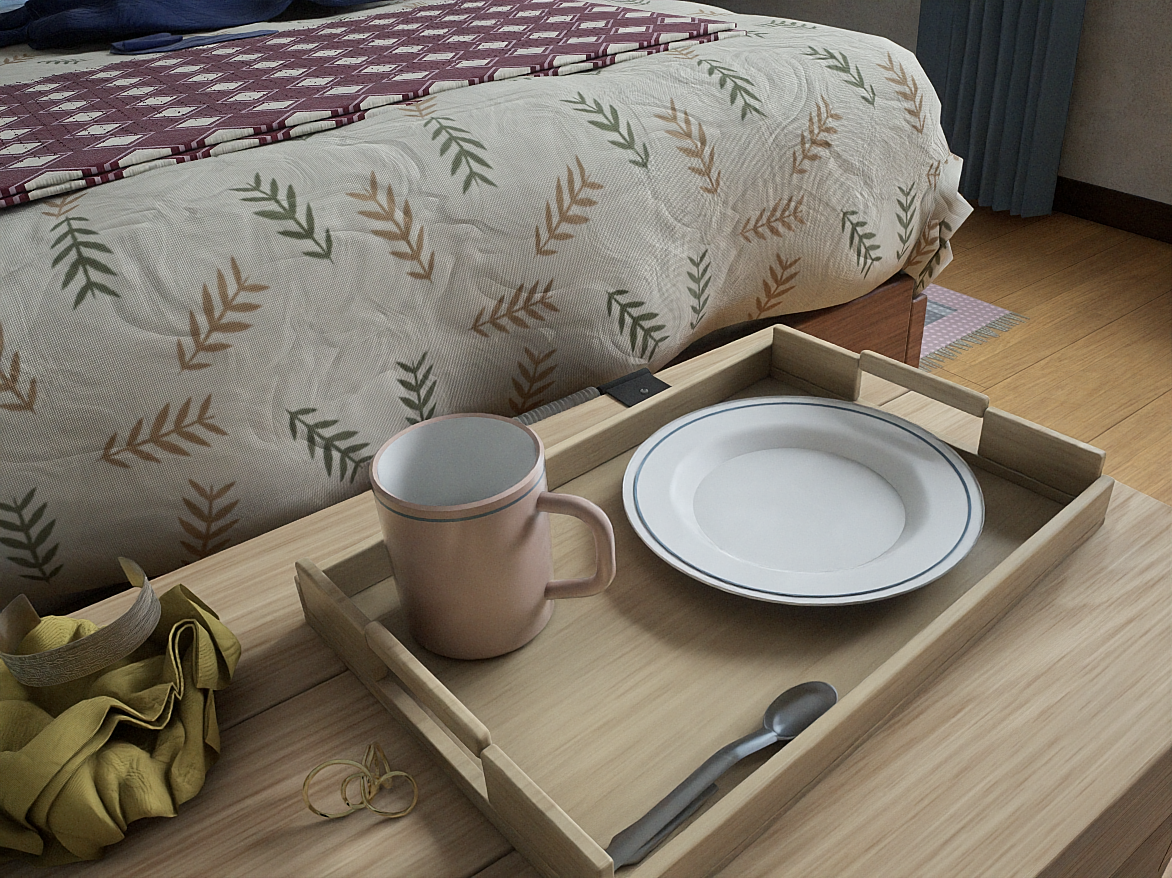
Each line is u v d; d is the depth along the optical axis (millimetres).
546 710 448
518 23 1003
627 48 858
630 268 753
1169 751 416
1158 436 1425
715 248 815
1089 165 2127
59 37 1146
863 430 601
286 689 476
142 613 431
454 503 514
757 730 422
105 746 401
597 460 611
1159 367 1596
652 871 347
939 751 421
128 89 855
